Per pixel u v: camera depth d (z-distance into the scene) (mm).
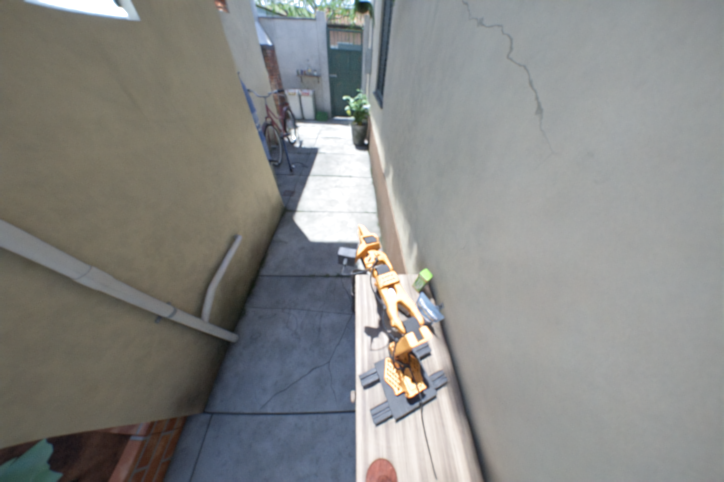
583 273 224
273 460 819
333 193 2482
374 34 2778
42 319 393
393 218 1355
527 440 281
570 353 233
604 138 198
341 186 2623
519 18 300
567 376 234
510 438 316
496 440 349
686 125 133
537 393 275
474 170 457
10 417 336
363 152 3566
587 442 198
